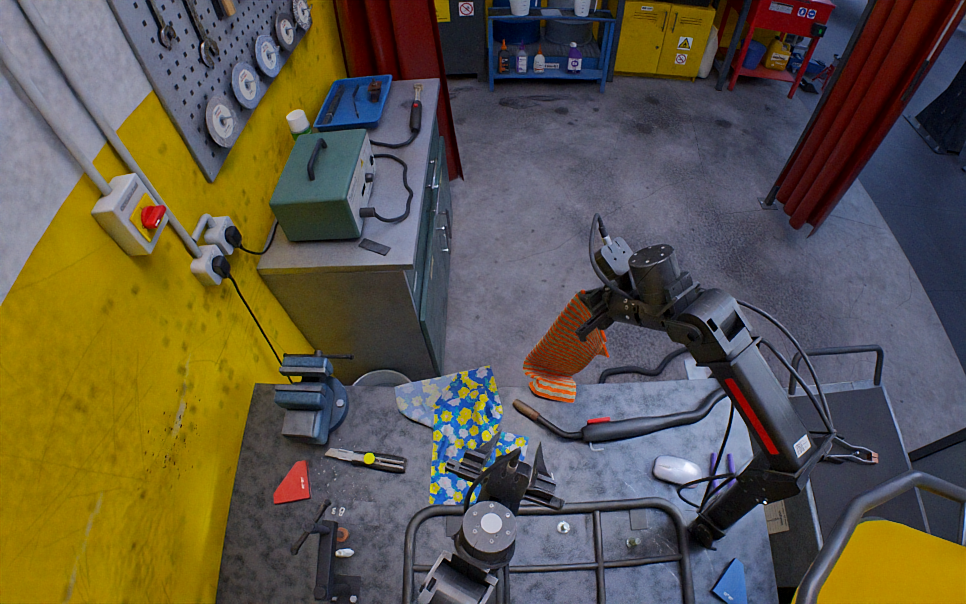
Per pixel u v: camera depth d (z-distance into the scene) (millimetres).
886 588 260
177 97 760
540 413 976
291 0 1216
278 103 1245
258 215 1171
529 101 3102
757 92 3275
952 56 4489
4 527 380
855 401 1050
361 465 916
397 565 802
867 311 2061
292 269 1162
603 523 839
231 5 851
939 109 2923
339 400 968
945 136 2913
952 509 1116
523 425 962
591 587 770
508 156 2746
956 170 2832
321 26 1519
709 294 511
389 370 1693
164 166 762
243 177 1079
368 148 1239
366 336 1482
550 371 1040
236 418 1034
